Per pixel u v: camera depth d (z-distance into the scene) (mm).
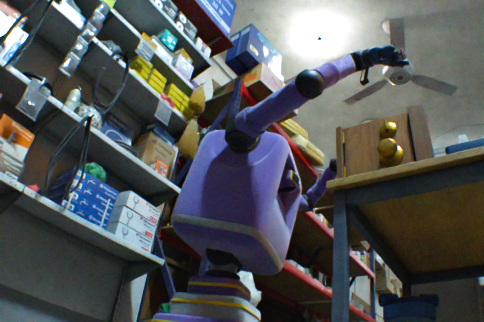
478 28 3253
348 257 809
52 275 1654
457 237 1044
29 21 1724
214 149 1375
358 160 969
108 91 2154
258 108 1193
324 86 1116
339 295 755
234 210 1192
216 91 3248
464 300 1257
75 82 1992
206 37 2827
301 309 4063
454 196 850
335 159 1694
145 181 2094
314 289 3245
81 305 1744
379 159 932
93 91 1681
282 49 3948
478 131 4536
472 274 1220
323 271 4771
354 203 861
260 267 1334
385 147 880
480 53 3502
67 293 1696
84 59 1940
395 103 4383
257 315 1232
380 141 957
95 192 1673
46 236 1675
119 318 1912
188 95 2503
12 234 1532
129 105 2246
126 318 1950
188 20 2570
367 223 1002
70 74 1573
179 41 2523
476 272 1214
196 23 2720
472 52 3516
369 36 3620
